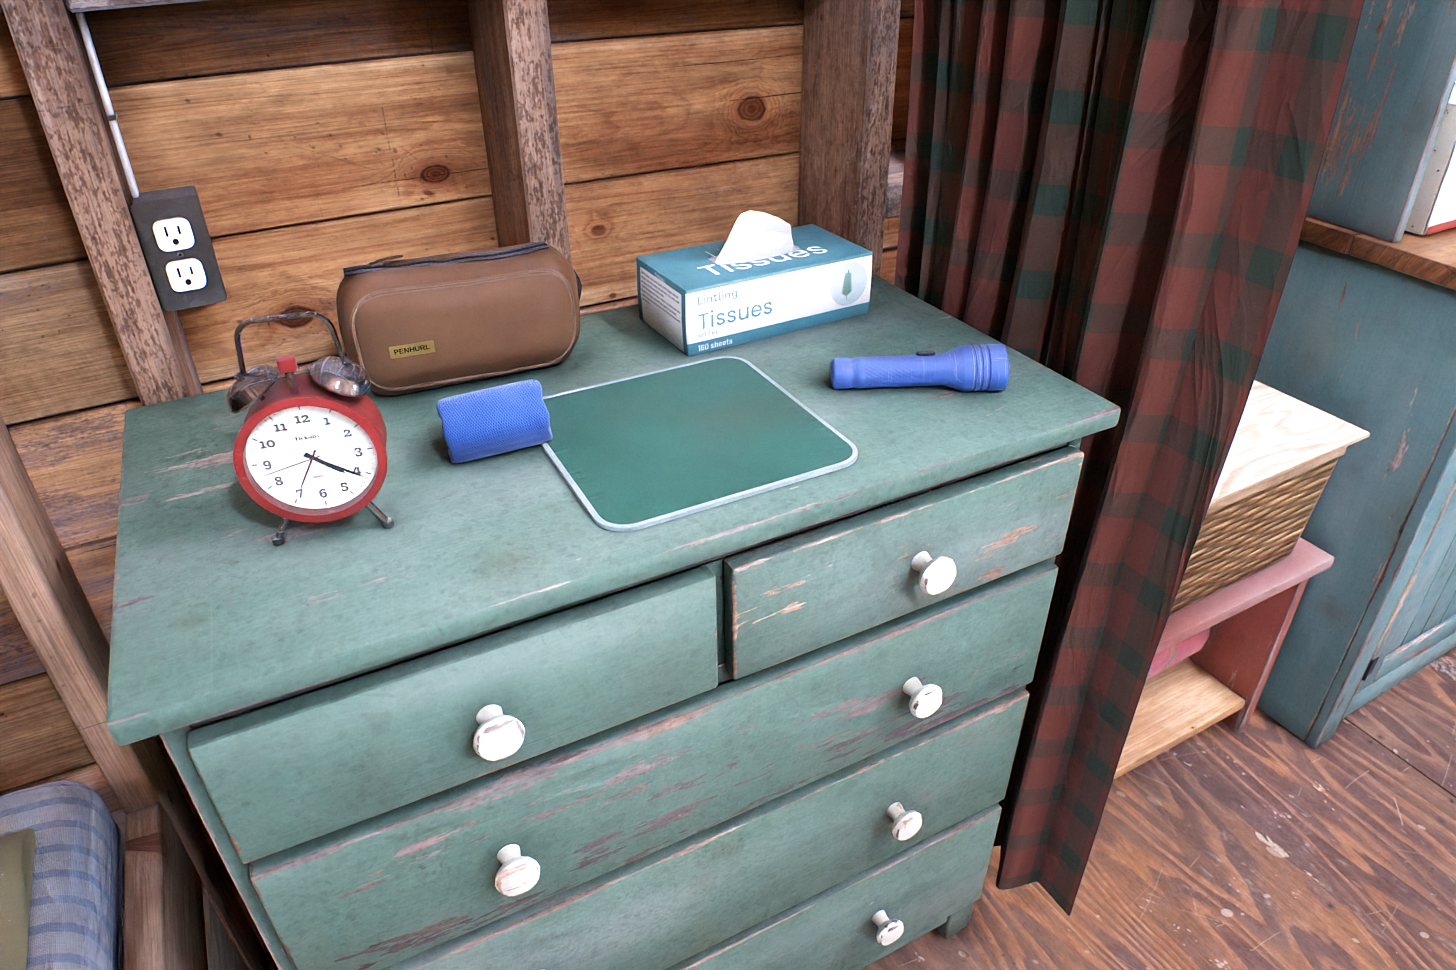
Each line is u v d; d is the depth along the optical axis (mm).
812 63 1185
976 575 889
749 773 868
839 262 1003
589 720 734
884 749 982
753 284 960
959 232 1055
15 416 968
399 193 1052
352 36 954
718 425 832
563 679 701
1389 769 1563
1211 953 1294
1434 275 1225
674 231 1238
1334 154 1319
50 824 894
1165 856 1431
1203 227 789
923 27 1056
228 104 930
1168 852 1437
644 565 680
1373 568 1427
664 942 939
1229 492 1169
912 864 1113
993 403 873
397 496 746
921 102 1101
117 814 1029
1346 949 1291
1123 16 799
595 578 664
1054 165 911
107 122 814
